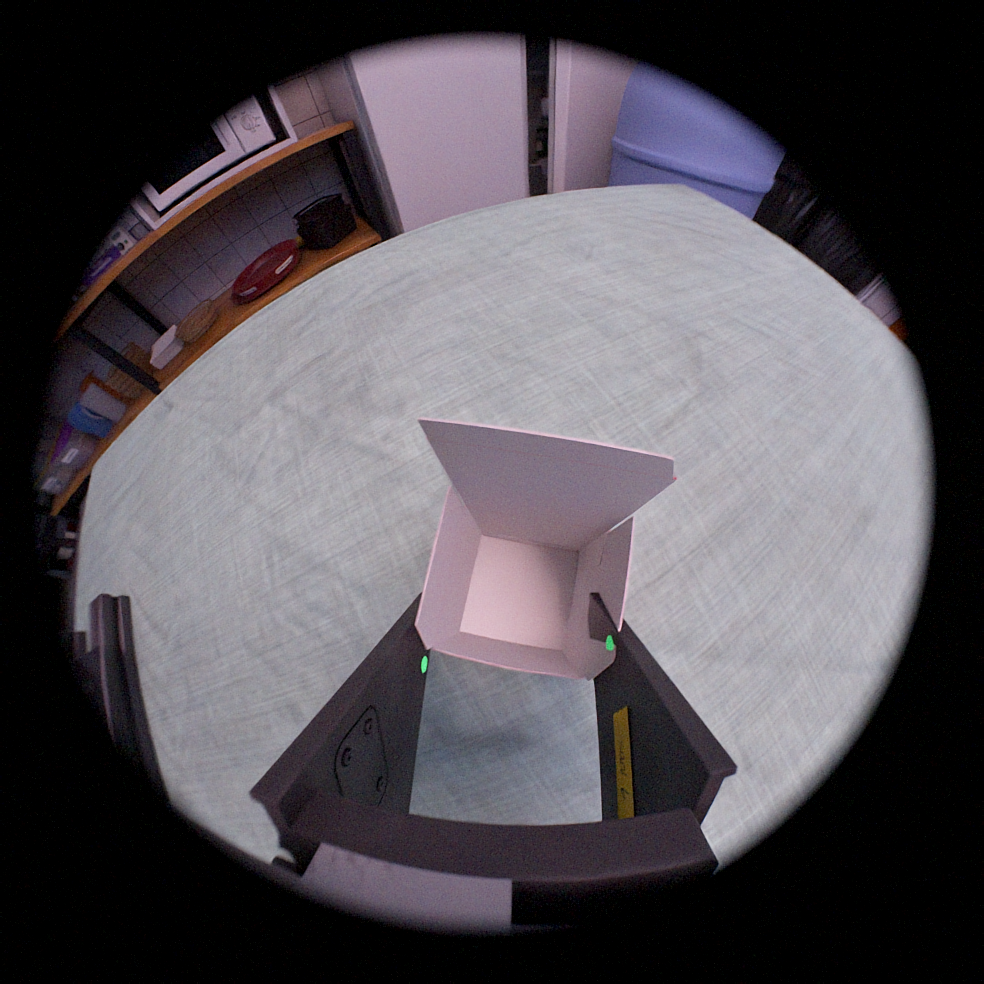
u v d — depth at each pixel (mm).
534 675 126
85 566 182
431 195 738
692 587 130
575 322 197
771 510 135
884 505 119
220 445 200
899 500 117
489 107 533
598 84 474
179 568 165
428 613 80
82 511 218
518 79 473
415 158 601
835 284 208
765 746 90
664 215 265
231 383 227
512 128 620
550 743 112
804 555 122
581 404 172
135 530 186
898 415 139
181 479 195
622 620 70
